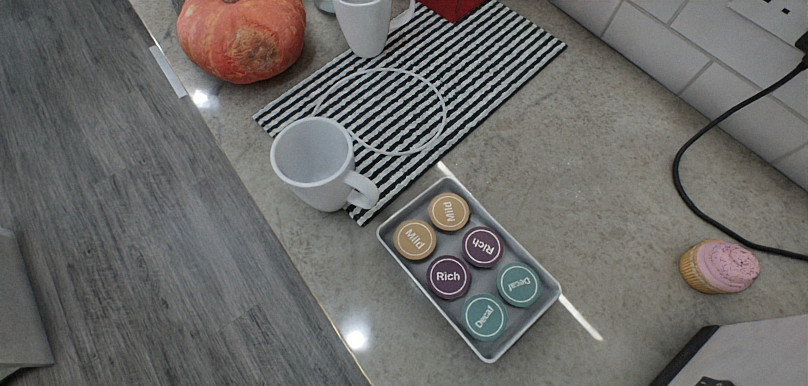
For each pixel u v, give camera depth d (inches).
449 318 15.14
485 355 15.27
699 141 20.21
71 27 74.17
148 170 59.82
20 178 59.20
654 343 15.74
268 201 18.71
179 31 19.60
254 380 46.55
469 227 17.92
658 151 19.94
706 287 16.03
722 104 19.79
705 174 19.31
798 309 16.31
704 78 19.81
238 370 47.05
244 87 21.93
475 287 16.67
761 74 17.64
